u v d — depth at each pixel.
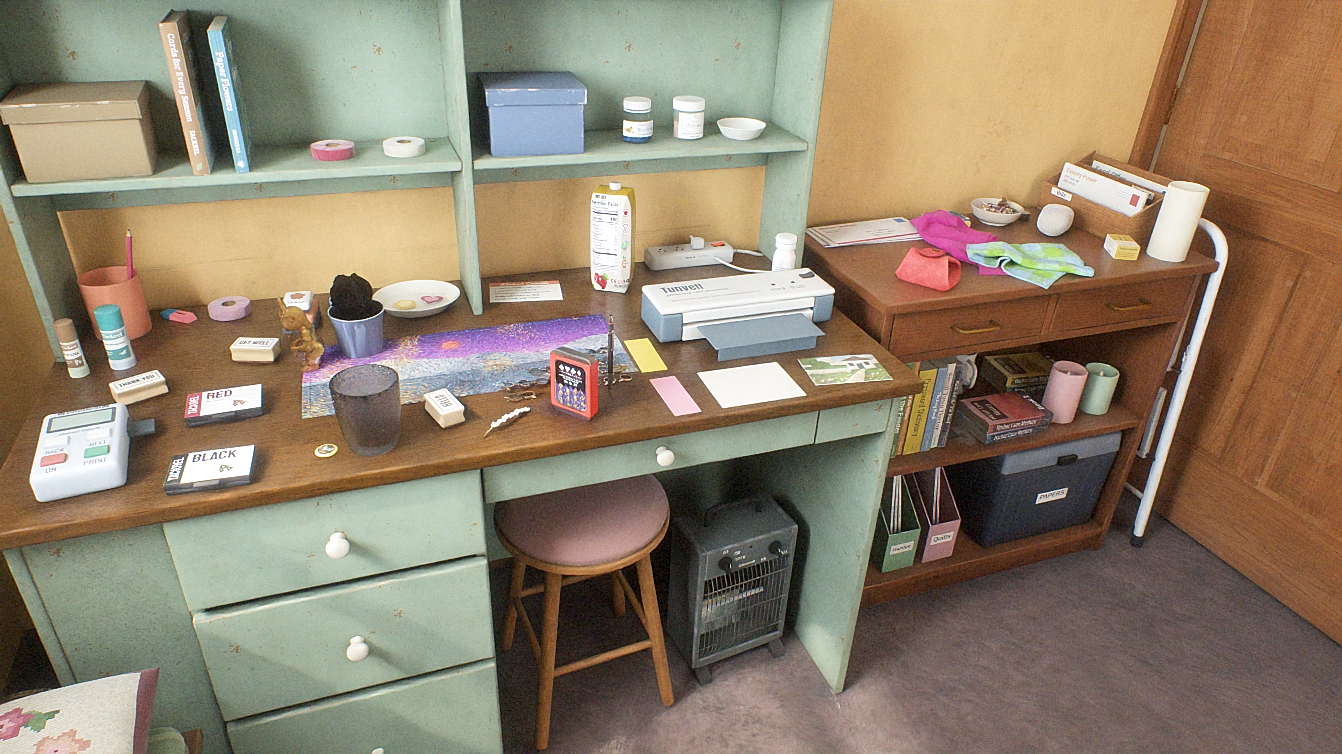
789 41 1.614
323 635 1.227
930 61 1.832
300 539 1.139
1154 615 2.018
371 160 1.374
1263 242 1.972
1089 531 2.160
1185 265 1.784
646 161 1.673
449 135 1.506
